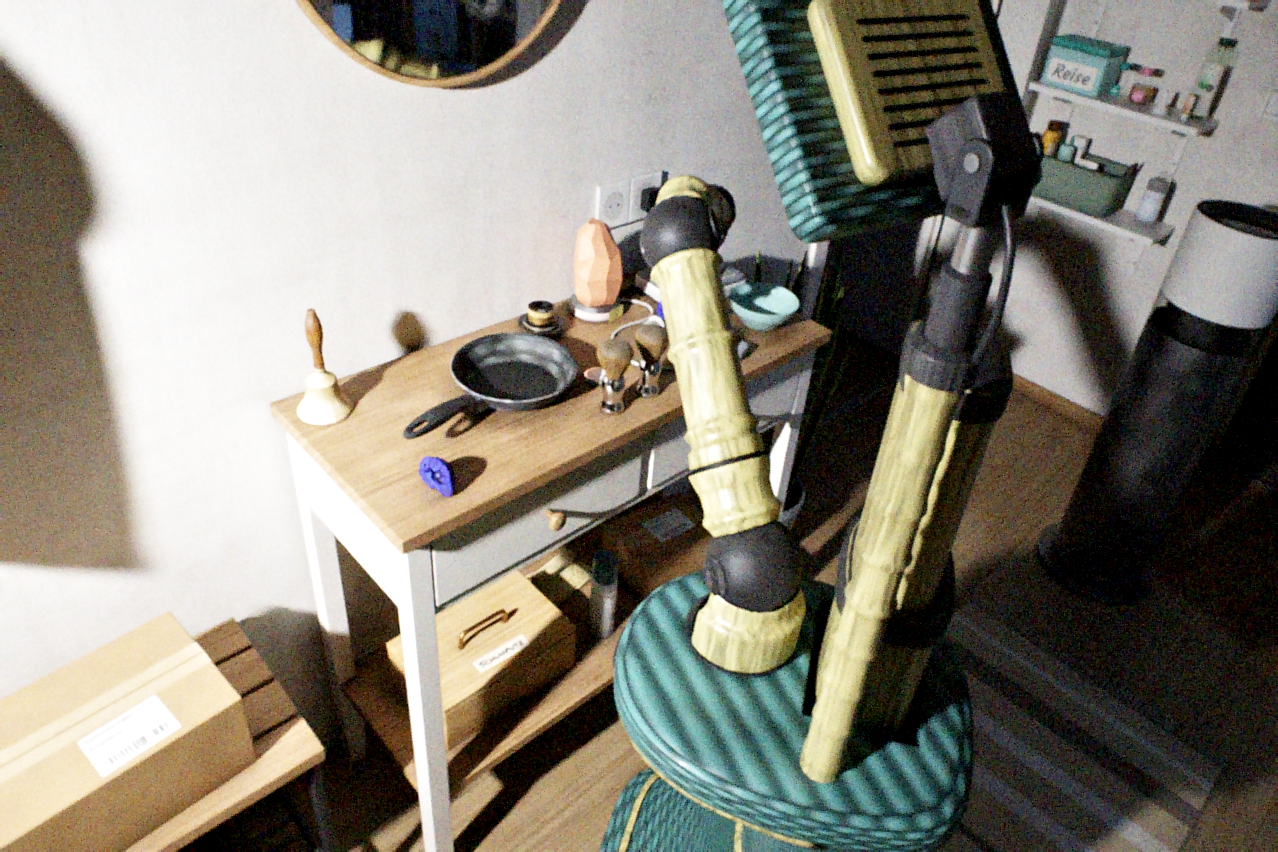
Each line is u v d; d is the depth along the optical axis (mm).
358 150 1270
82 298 1095
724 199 1324
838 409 3000
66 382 1126
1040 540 2501
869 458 2790
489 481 1229
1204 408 2045
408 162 1336
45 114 984
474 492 1208
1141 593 2357
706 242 1059
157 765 1112
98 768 1073
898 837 912
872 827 912
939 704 1036
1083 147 2694
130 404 1197
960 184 596
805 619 1128
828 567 2368
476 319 1571
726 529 1004
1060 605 2324
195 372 1244
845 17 593
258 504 1417
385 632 1764
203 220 1159
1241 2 2203
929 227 3053
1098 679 2121
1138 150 2661
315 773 1299
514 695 1626
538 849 1665
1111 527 2288
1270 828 1832
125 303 1135
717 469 999
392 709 1614
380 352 1456
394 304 1433
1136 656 2198
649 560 1865
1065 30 2700
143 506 1276
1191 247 1945
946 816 929
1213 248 1893
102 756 1086
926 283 3344
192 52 1061
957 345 656
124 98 1032
